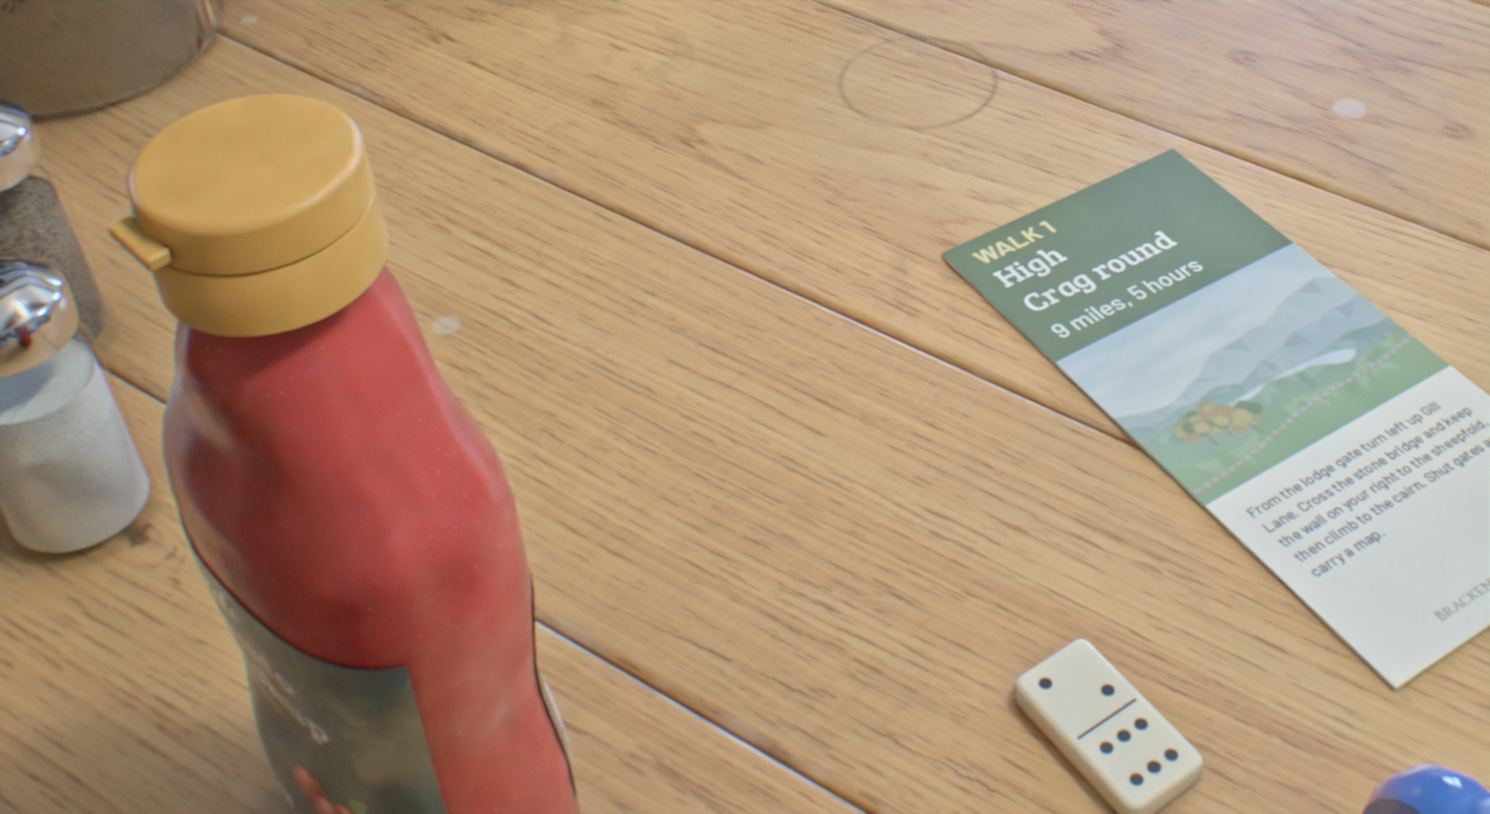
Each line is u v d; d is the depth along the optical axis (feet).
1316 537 1.744
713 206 2.126
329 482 1.128
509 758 1.308
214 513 1.183
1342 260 2.063
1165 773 1.521
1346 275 2.044
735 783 1.540
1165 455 1.824
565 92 2.296
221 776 1.540
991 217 2.116
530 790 1.333
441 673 1.204
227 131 1.108
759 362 1.928
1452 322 1.986
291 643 1.195
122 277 2.021
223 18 2.416
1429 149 2.223
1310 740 1.578
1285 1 2.473
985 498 1.786
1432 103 2.296
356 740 1.240
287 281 1.073
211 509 1.185
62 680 1.612
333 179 1.075
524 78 2.318
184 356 1.132
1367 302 2.001
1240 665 1.637
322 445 1.123
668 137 2.226
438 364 1.921
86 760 1.550
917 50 2.375
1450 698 1.612
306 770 1.326
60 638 1.647
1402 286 2.031
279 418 1.115
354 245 1.099
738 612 1.677
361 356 1.132
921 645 1.650
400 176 2.163
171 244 1.053
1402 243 2.087
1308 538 1.743
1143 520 1.766
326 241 1.078
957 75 2.333
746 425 1.858
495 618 1.220
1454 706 1.606
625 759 1.556
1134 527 1.759
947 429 1.856
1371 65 2.359
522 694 1.298
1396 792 1.232
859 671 1.628
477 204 2.124
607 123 2.247
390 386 1.144
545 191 2.144
